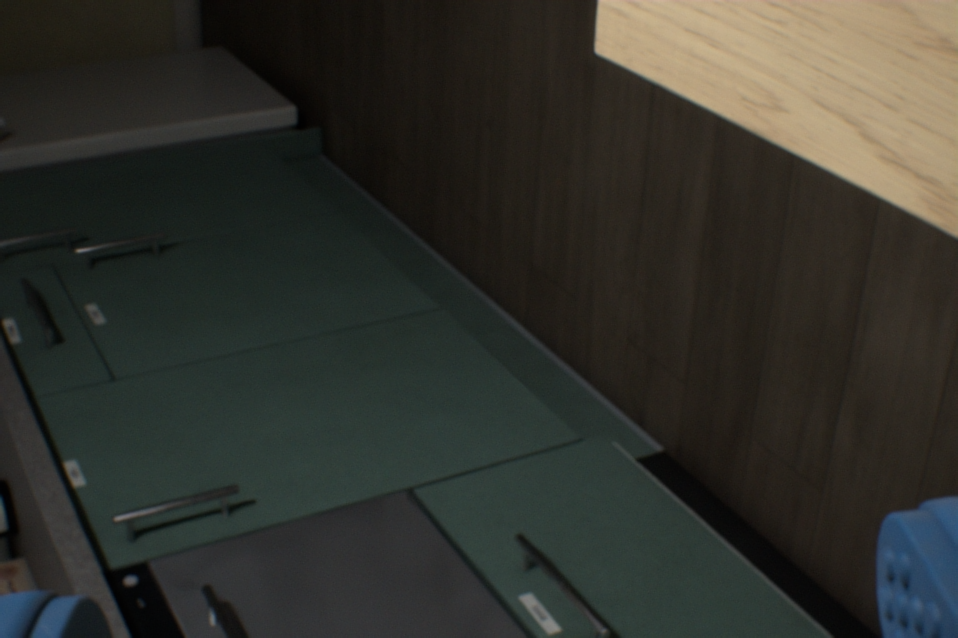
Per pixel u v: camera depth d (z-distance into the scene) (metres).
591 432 2.030
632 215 1.944
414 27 2.473
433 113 2.474
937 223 0.444
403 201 2.679
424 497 1.753
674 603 1.572
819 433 1.657
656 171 1.866
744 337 1.759
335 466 1.816
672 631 1.527
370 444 1.867
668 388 1.949
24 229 2.481
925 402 1.476
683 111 1.780
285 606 1.544
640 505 1.750
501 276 2.359
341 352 2.098
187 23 3.683
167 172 2.753
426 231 2.608
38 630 0.110
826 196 1.560
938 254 1.415
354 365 2.063
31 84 3.110
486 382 2.029
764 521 1.798
